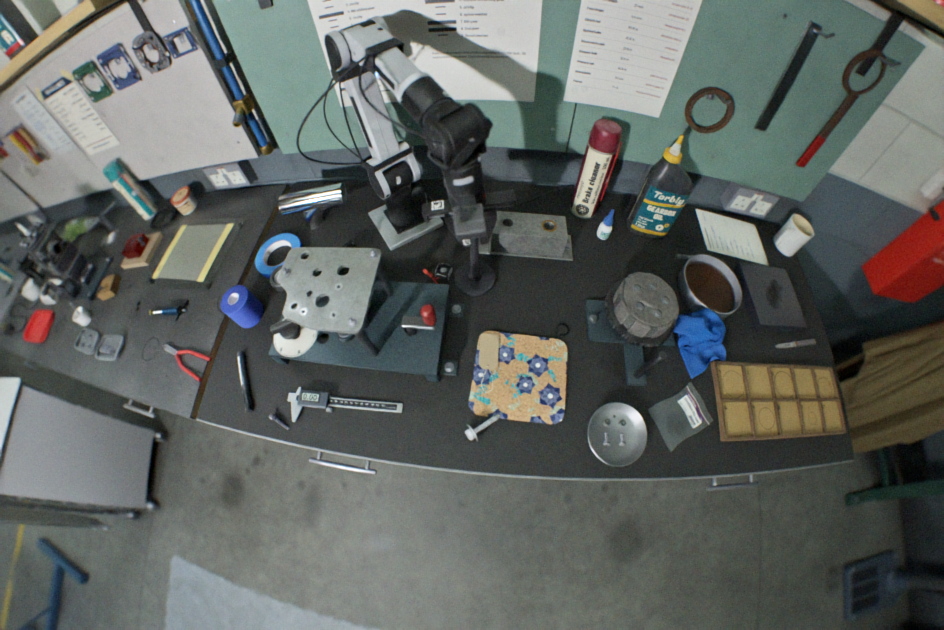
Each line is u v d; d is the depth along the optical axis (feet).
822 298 3.369
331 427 1.937
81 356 2.257
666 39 1.430
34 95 1.567
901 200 1.729
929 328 1.939
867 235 2.241
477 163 1.456
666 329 1.797
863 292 3.015
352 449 1.876
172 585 3.645
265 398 2.032
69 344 2.332
